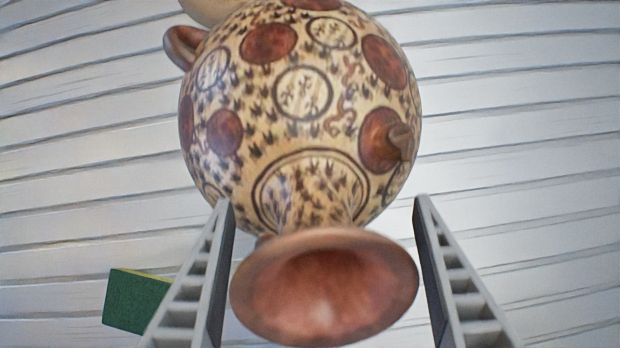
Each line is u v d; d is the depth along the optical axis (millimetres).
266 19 227
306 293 194
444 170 554
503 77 560
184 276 150
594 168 540
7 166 597
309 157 208
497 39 578
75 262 575
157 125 585
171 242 568
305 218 186
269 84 207
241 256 560
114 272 537
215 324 144
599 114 546
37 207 587
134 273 542
